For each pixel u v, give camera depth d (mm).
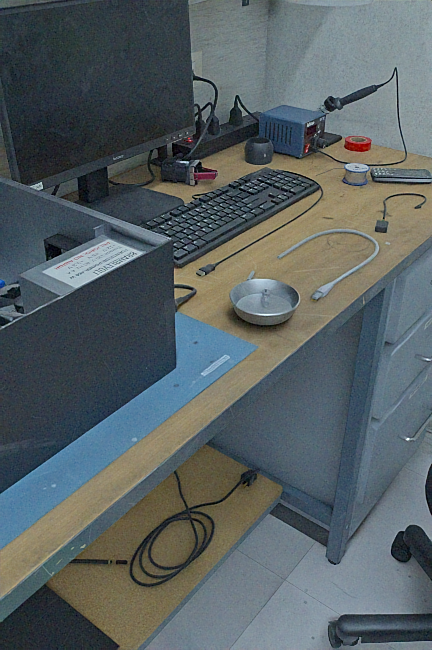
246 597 1545
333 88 1648
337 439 1480
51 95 1049
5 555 615
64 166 1109
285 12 1640
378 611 1520
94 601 1340
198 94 1566
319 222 1238
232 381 836
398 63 1525
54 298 692
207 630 1475
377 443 1447
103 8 1080
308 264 1099
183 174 1371
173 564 1416
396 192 1366
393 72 1460
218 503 1557
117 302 716
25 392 652
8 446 659
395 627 1369
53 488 682
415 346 1422
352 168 1393
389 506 1779
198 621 1493
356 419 1370
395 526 1723
